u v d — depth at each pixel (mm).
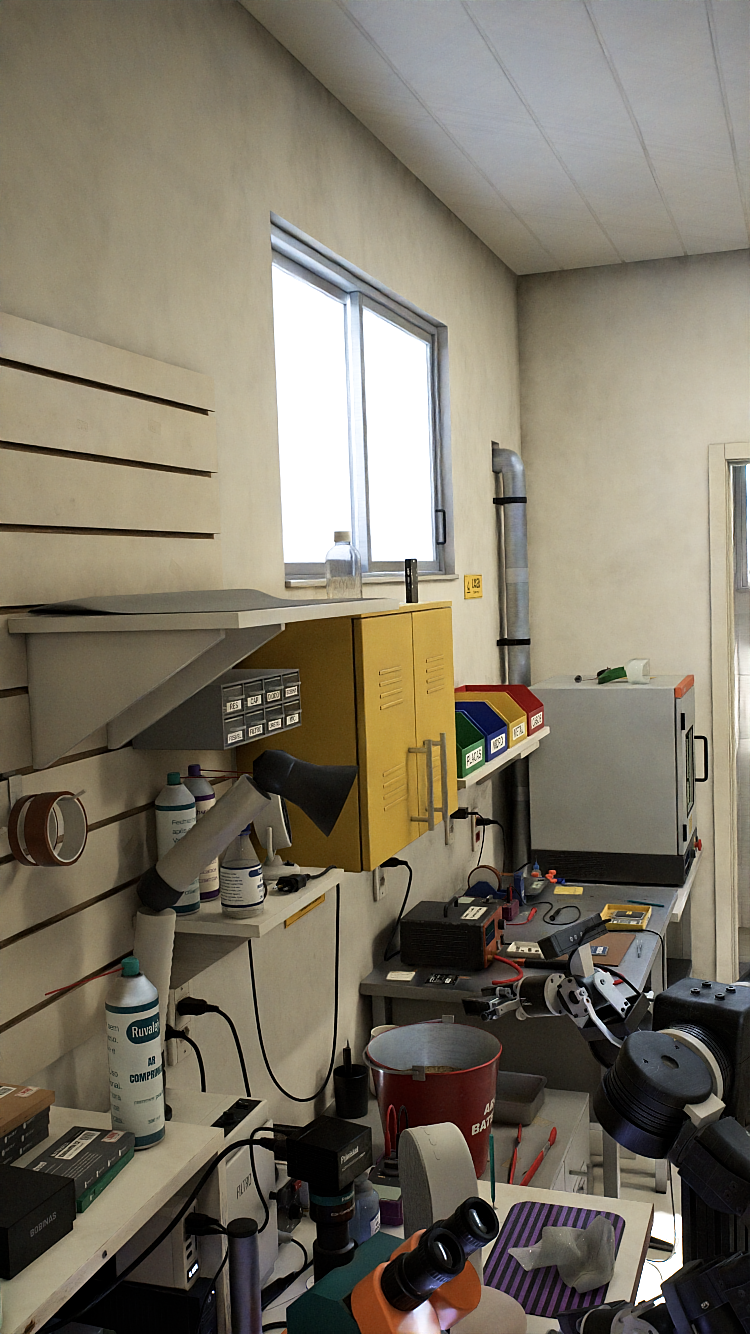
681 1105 1255
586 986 1644
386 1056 2289
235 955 2114
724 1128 1248
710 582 4086
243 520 2159
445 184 3206
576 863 3730
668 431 4100
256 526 2210
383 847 2114
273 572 2279
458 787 2595
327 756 2061
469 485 3610
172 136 1928
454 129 2811
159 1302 1347
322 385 2731
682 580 4125
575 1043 2590
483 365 3779
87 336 1695
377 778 2088
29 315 1568
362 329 2866
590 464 4195
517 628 3903
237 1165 1589
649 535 4149
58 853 1507
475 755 2708
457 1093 2110
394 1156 1991
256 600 1875
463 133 2839
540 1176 2184
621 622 4204
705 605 4107
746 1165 1208
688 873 3745
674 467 4103
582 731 3691
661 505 4128
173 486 1883
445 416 3428
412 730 2275
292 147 2381
